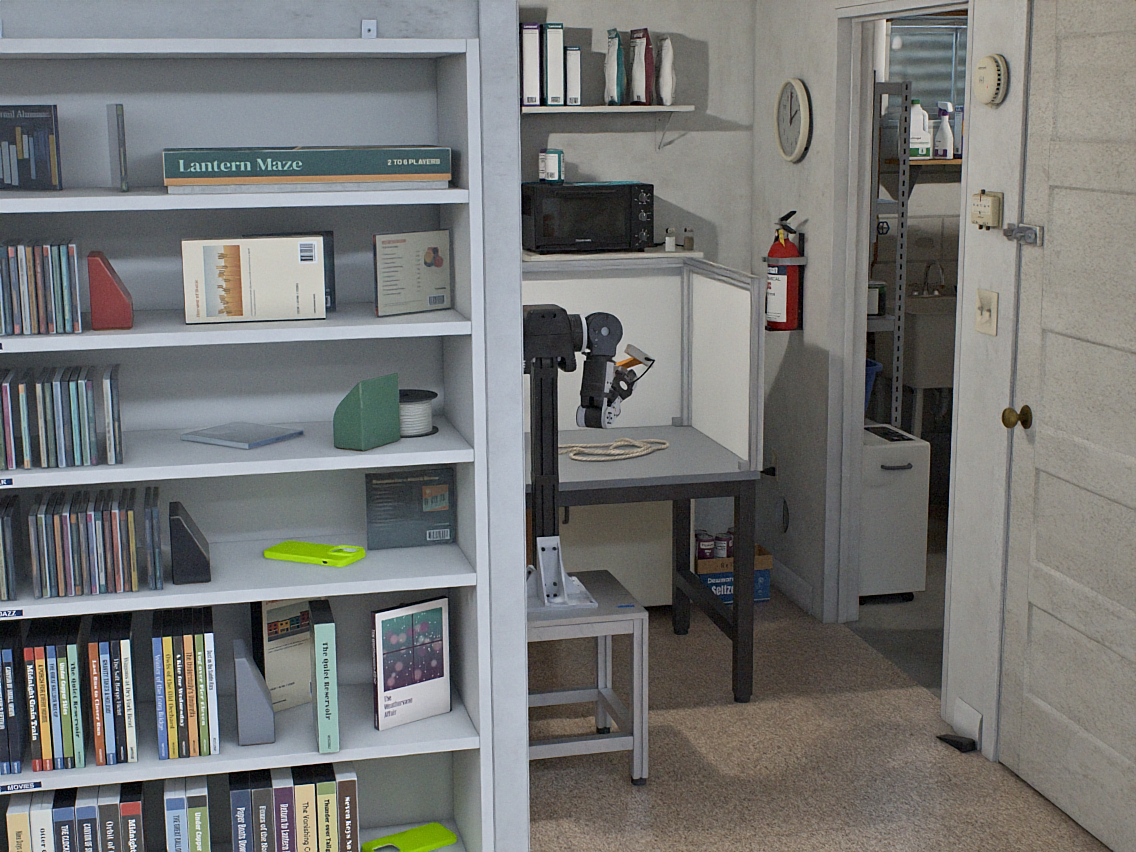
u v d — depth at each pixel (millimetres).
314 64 2518
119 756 2396
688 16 5857
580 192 5500
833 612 5560
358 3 2542
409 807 2788
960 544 4523
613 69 5644
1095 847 3877
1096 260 3789
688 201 5988
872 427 5938
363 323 2350
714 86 5928
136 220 2503
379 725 2512
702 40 5885
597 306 5233
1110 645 3798
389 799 2777
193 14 2490
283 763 2427
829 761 4396
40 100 2438
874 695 4881
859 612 5676
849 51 5194
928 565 6243
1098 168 3741
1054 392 4006
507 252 2656
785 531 5869
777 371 5871
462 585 2437
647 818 4055
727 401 4959
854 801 4143
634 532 5576
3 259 2226
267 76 2506
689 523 5380
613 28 5804
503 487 2731
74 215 2481
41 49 2161
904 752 4452
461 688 2645
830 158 5286
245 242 2346
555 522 4238
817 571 5590
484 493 2417
